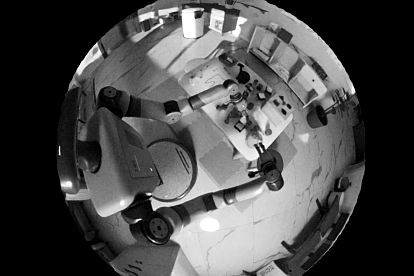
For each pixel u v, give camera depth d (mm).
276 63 1477
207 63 914
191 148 1300
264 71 1533
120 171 231
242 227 1194
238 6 887
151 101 483
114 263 393
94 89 1386
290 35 769
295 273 520
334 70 632
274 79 1520
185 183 999
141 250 955
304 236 1166
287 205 1250
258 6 635
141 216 248
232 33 1688
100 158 219
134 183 271
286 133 1389
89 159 177
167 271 603
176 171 1010
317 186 1301
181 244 1127
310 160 1354
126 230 1096
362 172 474
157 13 1318
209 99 580
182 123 1337
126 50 1559
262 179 454
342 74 473
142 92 1389
